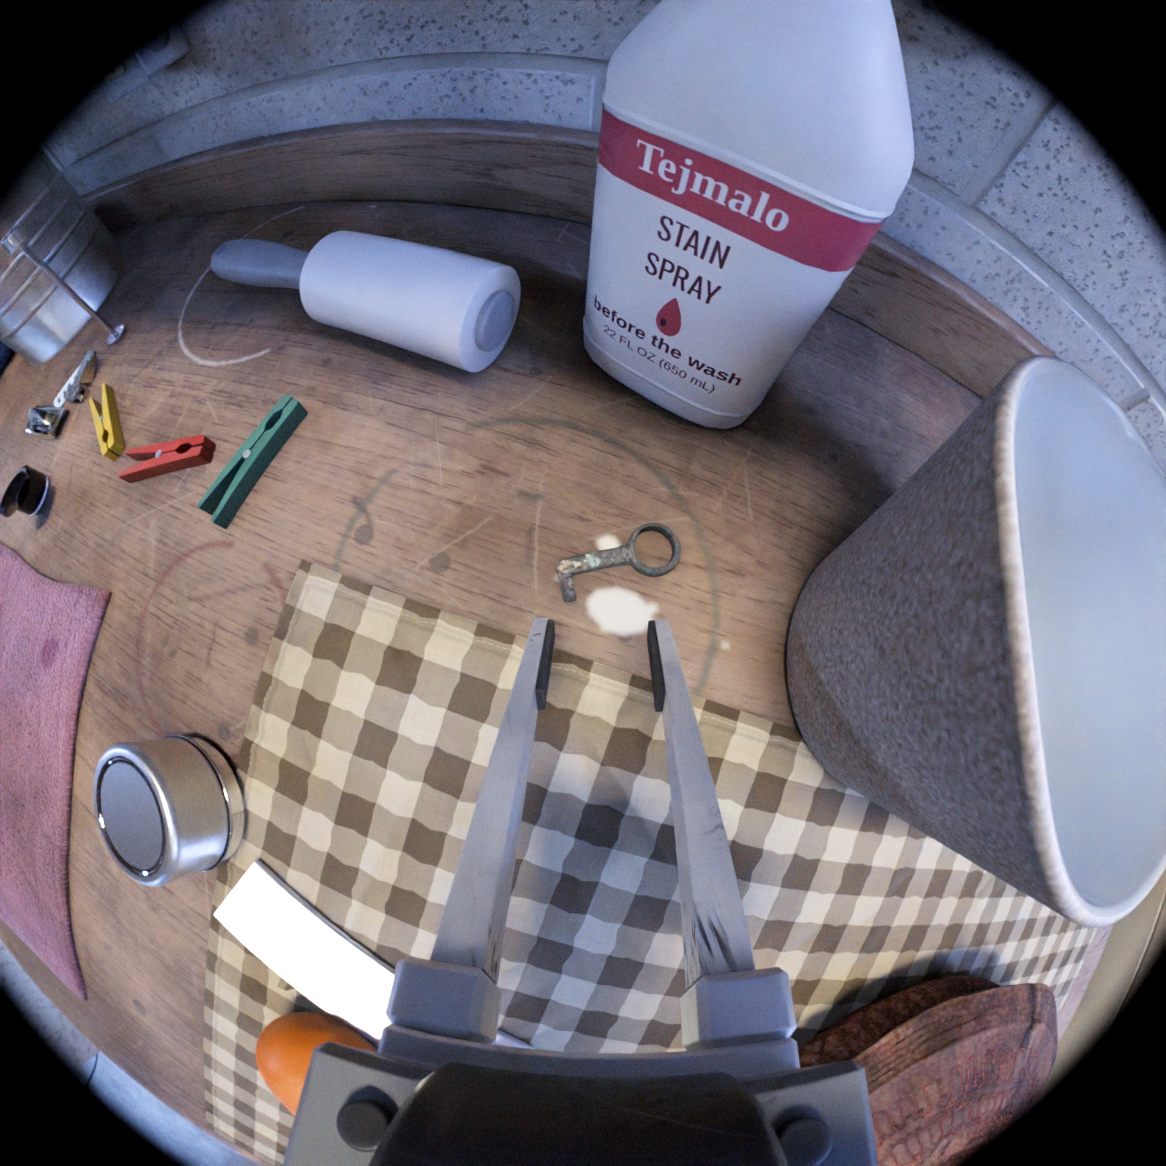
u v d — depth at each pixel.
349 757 0.165
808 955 0.152
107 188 0.185
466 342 0.170
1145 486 0.076
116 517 0.182
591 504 0.190
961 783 0.070
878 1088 0.088
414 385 0.199
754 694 0.176
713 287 0.122
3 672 0.154
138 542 0.180
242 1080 0.119
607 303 0.158
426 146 0.184
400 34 0.118
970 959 0.146
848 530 0.192
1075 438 0.091
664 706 0.112
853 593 0.123
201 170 0.189
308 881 0.152
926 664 0.081
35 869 0.129
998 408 0.066
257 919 0.135
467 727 0.169
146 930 0.137
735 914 0.060
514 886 0.157
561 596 0.182
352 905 0.152
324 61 0.130
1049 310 0.144
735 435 0.199
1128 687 0.089
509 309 0.179
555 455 0.194
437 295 0.155
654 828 0.164
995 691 0.058
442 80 0.151
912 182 0.133
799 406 0.205
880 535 0.115
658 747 0.170
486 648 0.176
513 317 0.195
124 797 0.114
